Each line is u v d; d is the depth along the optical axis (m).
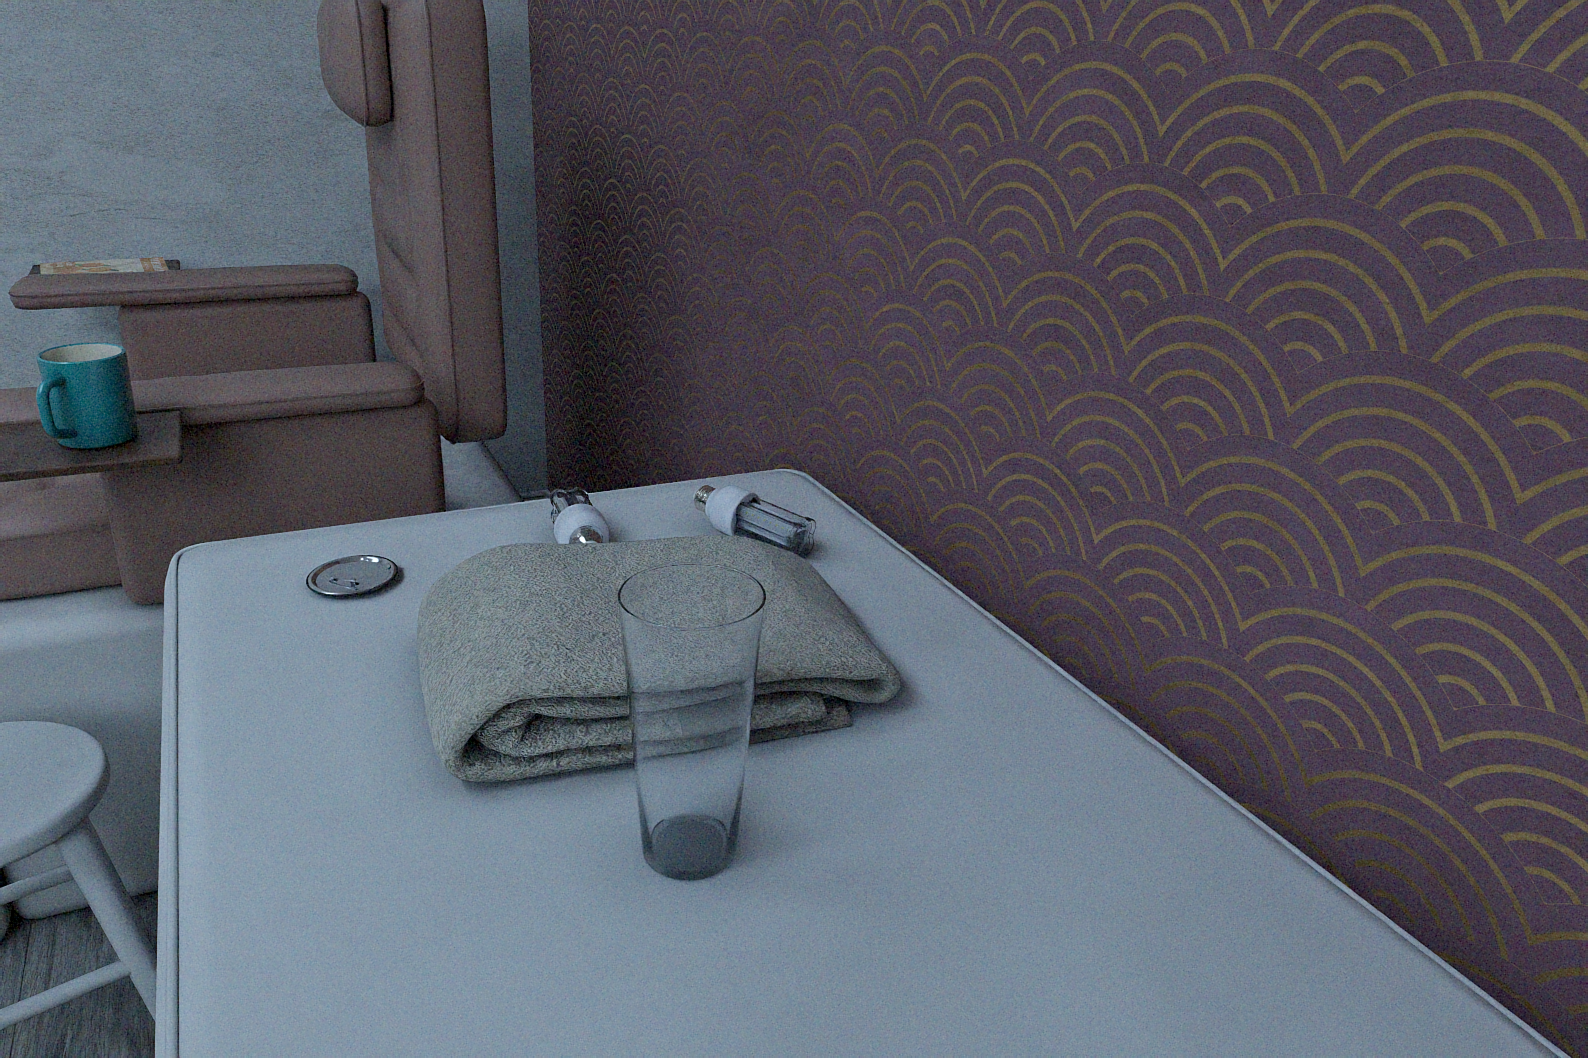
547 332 2.504
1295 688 0.789
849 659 0.814
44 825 1.175
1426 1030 0.593
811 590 0.920
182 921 0.641
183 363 1.974
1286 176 0.740
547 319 2.489
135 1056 1.373
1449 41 0.633
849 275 1.271
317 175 2.245
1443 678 0.688
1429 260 0.661
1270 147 0.748
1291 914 0.669
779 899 0.668
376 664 0.882
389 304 1.893
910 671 0.898
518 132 2.377
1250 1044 0.578
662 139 1.727
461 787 0.751
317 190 2.255
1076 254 0.931
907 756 0.794
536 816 0.727
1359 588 0.732
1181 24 0.801
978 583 1.123
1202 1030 0.586
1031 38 0.945
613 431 2.159
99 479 1.540
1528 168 0.604
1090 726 0.847
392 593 0.989
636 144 1.833
